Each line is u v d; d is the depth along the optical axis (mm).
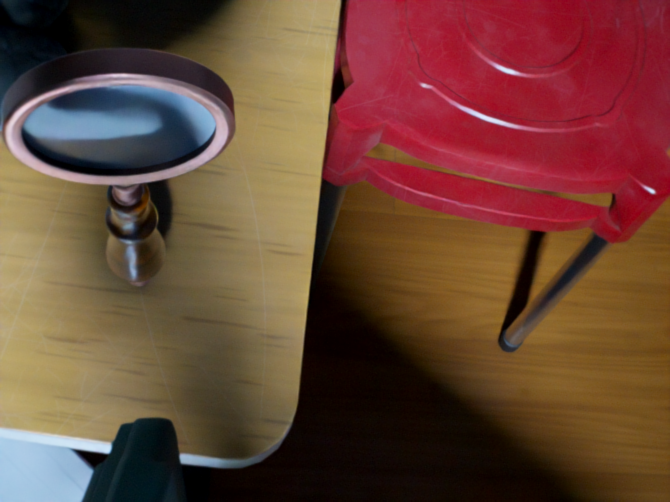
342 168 947
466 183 971
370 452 1266
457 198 964
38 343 507
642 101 933
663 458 1309
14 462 573
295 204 551
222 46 578
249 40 582
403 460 1268
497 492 1268
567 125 912
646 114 929
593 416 1317
